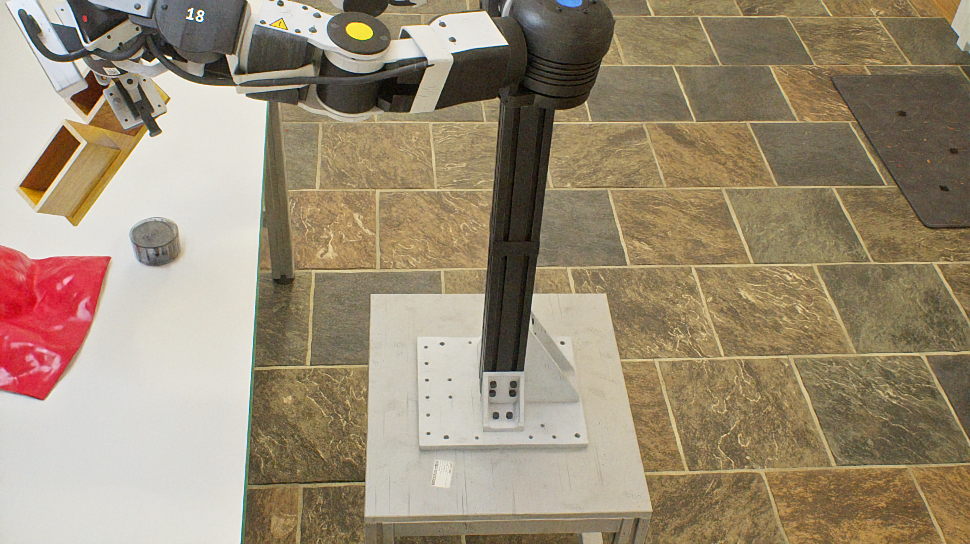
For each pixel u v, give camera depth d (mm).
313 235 2619
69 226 1437
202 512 1113
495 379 1568
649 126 3055
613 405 1638
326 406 2216
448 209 2724
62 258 1372
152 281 1367
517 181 1332
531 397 1612
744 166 2934
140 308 1329
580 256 2615
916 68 3378
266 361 2301
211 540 1089
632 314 2473
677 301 2515
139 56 1019
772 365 2374
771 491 2119
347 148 2895
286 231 2376
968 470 2186
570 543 2001
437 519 1479
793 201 2831
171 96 1681
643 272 2585
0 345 1233
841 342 2442
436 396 1618
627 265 2603
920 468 2183
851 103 3192
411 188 2783
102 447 1168
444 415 1591
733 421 2249
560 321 1768
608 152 2951
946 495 2137
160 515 1108
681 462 2159
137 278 1369
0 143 1565
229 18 906
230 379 1251
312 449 2131
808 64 3363
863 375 2369
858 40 3492
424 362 1669
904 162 2978
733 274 2599
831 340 2445
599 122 3061
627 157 2938
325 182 2778
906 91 3259
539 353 1547
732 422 2247
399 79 952
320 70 956
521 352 1544
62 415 1198
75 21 924
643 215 2749
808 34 3505
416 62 945
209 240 1432
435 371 1656
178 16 900
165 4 898
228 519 1108
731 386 2322
